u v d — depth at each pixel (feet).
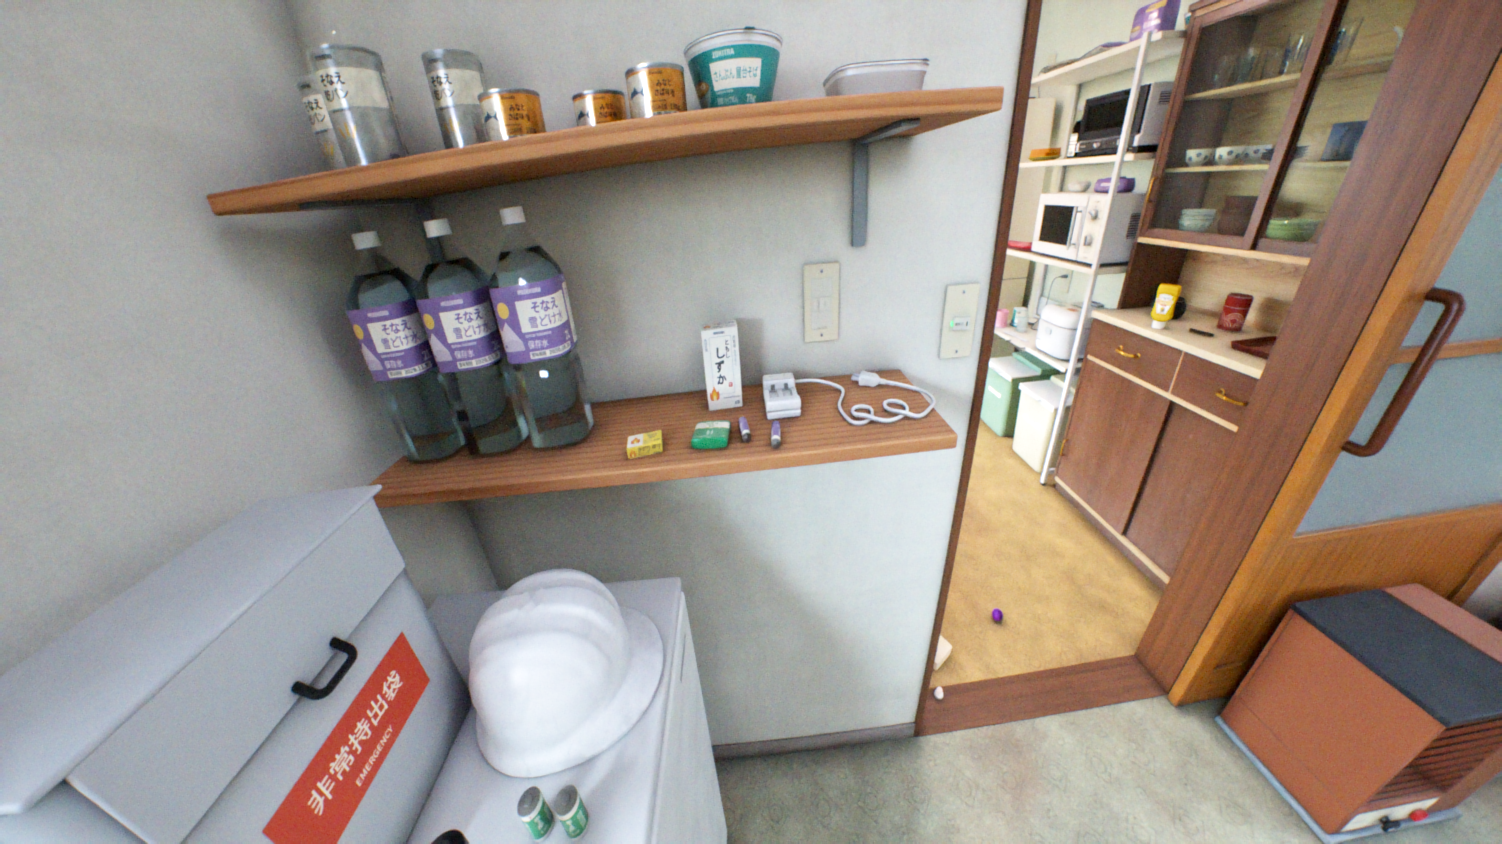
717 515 2.948
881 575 3.237
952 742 4.030
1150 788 3.482
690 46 1.546
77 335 1.099
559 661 1.522
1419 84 2.216
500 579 3.120
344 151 1.480
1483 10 1.973
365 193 1.506
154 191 1.285
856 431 1.977
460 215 2.129
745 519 2.970
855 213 2.187
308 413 1.789
